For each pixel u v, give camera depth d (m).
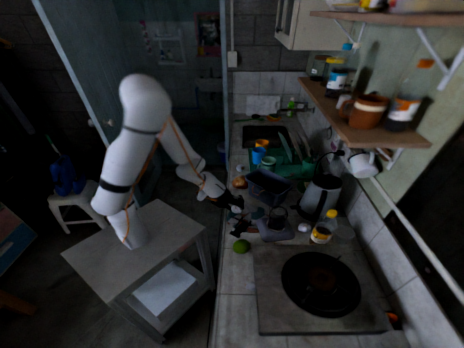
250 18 1.593
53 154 1.530
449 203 0.549
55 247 1.808
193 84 3.273
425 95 0.635
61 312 1.422
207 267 1.236
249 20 1.602
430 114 0.617
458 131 0.527
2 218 1.579
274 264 0.775
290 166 1.389
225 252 0.908
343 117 0.701
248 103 2.007
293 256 0.751
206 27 2.759
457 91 0.541
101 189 0.654
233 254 0.901
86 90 1.296
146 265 0.849
